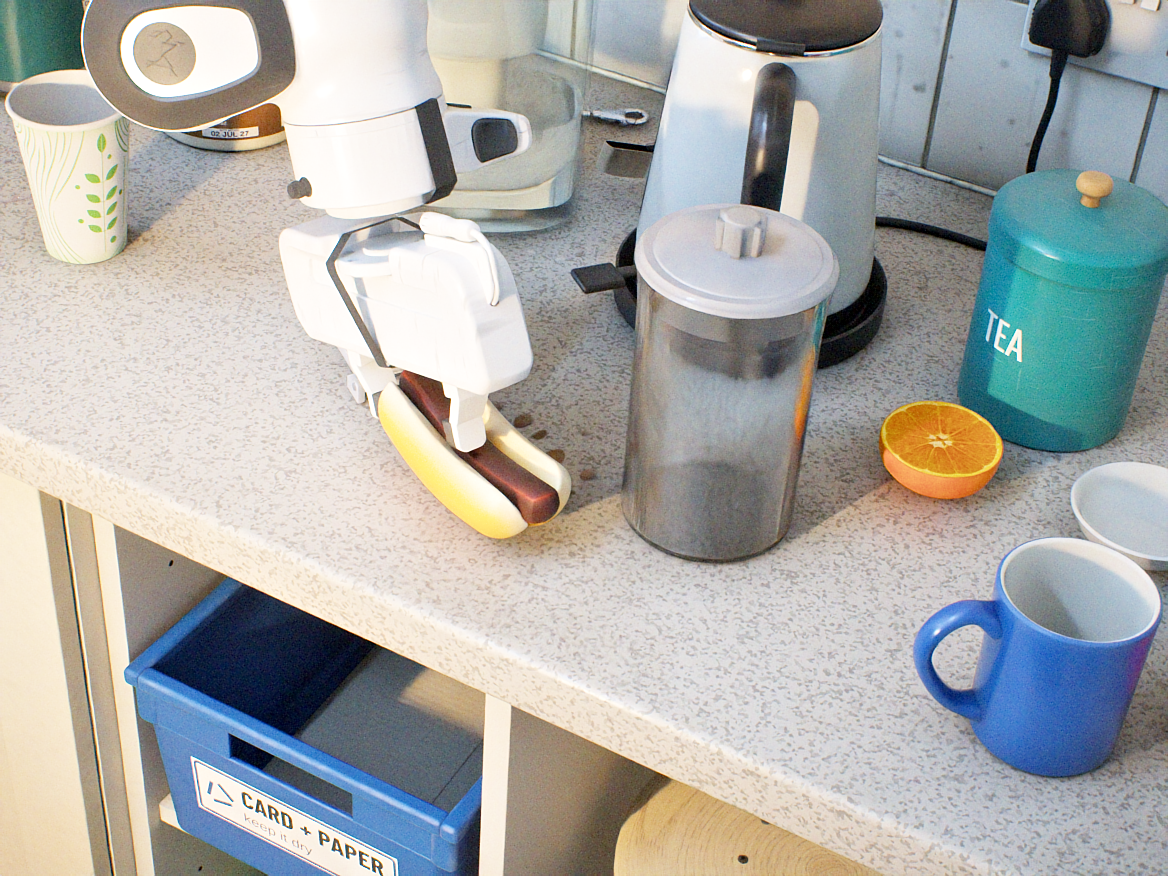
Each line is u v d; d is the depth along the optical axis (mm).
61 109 1283
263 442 1148
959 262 1356
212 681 1398
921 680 962
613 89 1534
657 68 1526
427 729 1489
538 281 1305
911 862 945
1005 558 954
